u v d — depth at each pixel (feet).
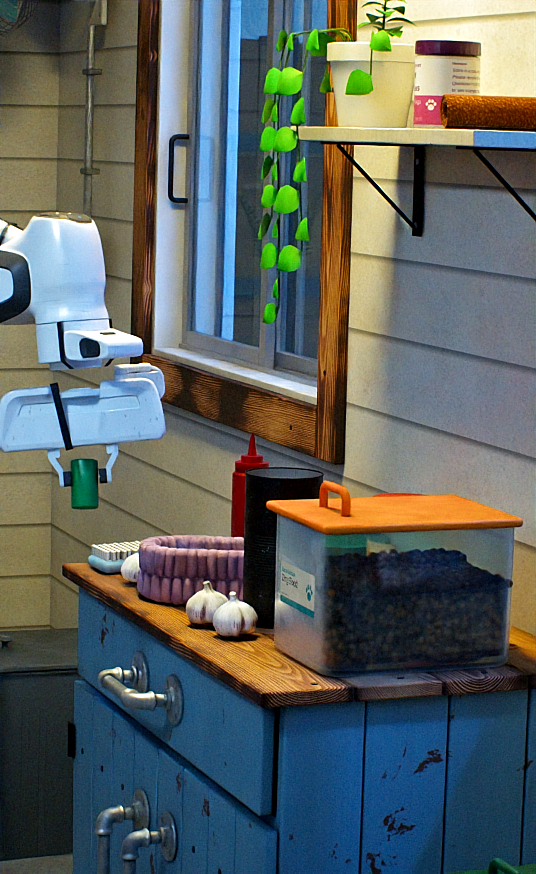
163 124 14.544
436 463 10.840
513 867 8.413
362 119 10.553
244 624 9.671
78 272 9.059
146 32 14.536
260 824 9.025
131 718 10.624
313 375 12.925
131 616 10.270
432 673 9.171
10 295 9.156
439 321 10.777
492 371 10.277
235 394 13.157
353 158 11.673
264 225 10.758
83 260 9.071
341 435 11.832
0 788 14.650
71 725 11.348
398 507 9.416
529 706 9.265
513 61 10.009
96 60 15.762
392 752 9.066
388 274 11.305
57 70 16.620
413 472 11.082
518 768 9.277
